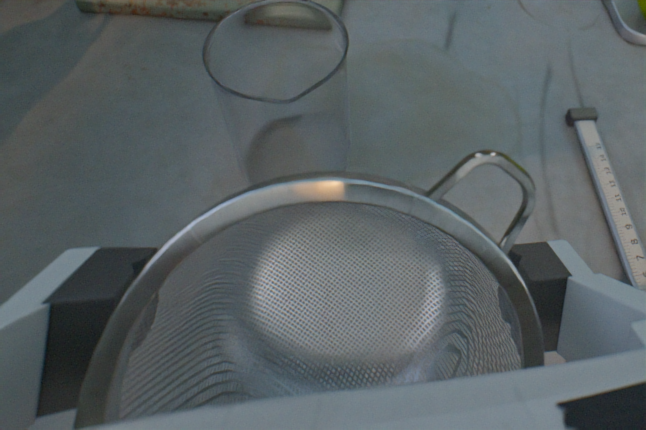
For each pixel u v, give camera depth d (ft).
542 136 1.079
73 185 0.756
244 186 0.834
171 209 0.766
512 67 1.239
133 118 0.883
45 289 0.218
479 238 0.245
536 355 0.247
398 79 1.129
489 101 1.132
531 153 1.036
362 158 0.941
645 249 0.897
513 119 1.103
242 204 0.219
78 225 0.710
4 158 0.766
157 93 0.943
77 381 0.216
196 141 0.880
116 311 0.201
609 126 1.141
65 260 0.239
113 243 0.701
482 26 1.345
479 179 0.959
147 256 0.255
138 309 0.203
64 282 0.224
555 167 1.018
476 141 1.034
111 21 1.067
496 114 1.105
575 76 1.258
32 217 0.704
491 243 0.247
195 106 0.942
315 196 0.228
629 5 1.557
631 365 0.185
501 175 0.977
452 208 0.249
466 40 1.286
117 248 0.257
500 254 0.247
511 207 0.922
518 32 1.355
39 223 0.700
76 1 1.043
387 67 1.152
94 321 0.217
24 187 0.736
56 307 0.211
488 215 0.899
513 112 1.120
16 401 0.202
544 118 1.123
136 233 0.721
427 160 0.970
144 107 0.909
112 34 1.037
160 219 0.748
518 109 1.130
